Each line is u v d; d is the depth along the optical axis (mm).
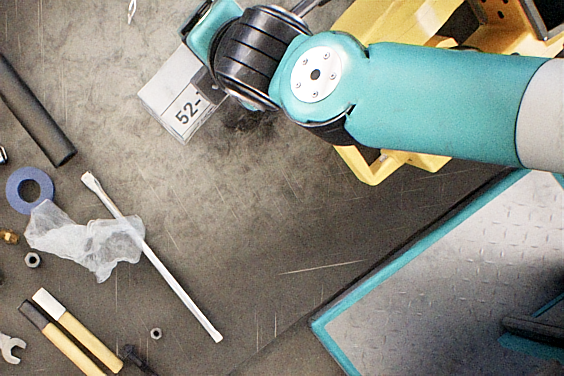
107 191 893
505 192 1537
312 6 704
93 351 902
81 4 871
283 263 896
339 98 569
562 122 510
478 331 1571
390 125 564
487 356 1576
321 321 1581
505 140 532
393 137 572
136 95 880
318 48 578
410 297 1567
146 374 910
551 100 512
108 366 905
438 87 541
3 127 889
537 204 1538
